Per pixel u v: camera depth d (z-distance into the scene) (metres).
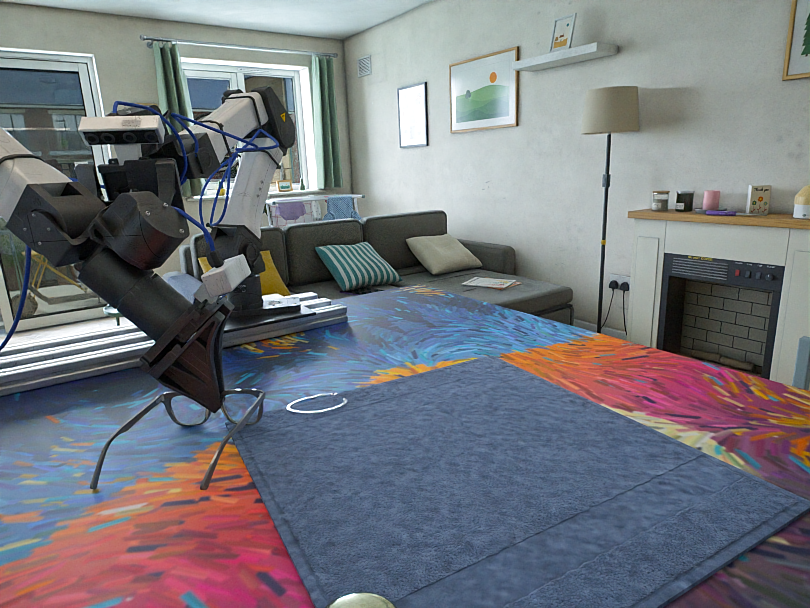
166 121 0.737
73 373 0.783
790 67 2.299
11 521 0.468
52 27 3.914
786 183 2.399
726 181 2.602
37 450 0.588
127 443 0.596
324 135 5.190
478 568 0.387
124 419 0.655
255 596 0.375
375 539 0.422
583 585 0.368
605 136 3.092
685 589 0.363
